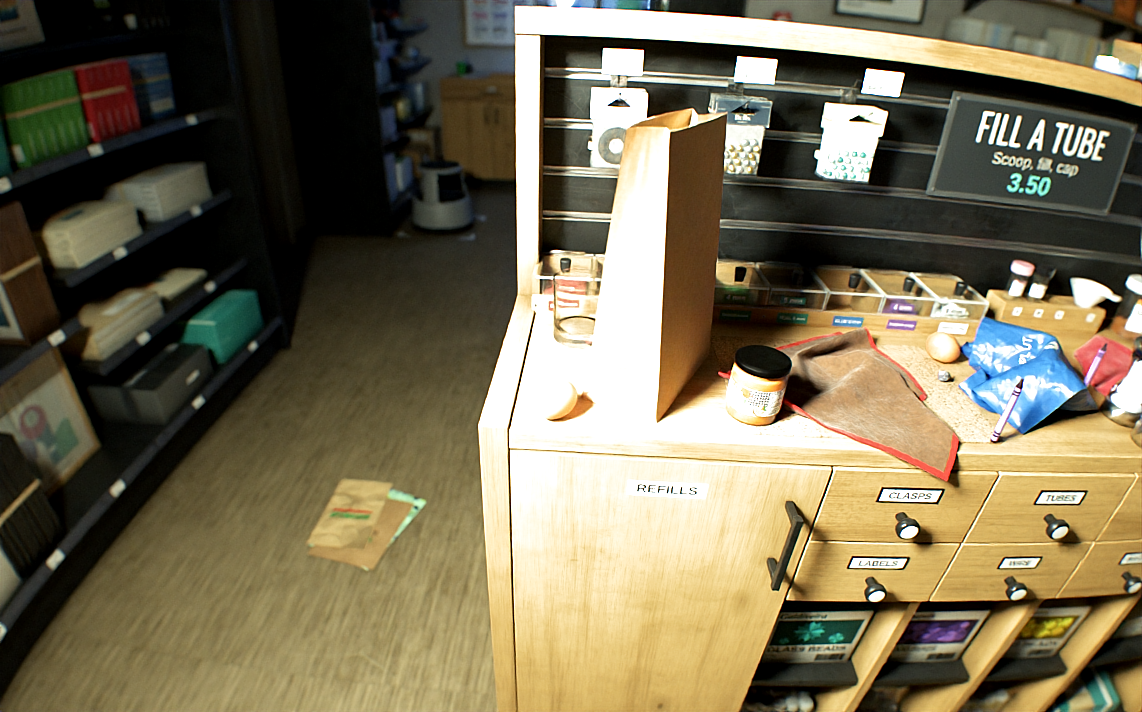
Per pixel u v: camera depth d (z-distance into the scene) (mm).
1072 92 842
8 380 1287
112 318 1700
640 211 624
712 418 716
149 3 1747
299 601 1498
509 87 4656
